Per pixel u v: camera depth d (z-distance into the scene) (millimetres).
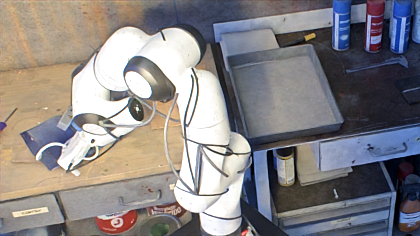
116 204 2251
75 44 2452
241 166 1829
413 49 2587
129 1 2394
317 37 2629
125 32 1611
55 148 2173
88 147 2004
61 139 2187
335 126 2244
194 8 2477
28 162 2138
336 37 2539
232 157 1798
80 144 1985
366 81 2451
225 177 1769
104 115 1865
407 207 2793
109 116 1875
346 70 2486
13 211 2157
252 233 2104
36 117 2289
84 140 2001
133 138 2228
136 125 1838
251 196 3014
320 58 2538
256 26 2591
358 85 2434
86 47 2472
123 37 1603
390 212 2725
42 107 2324
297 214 2588
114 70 1641
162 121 2279
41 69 2465
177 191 1731
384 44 2605
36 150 2174
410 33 2657
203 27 2540
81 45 2461
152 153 2183
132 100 1915
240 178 1852
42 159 2134
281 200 2607
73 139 2040
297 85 2421
